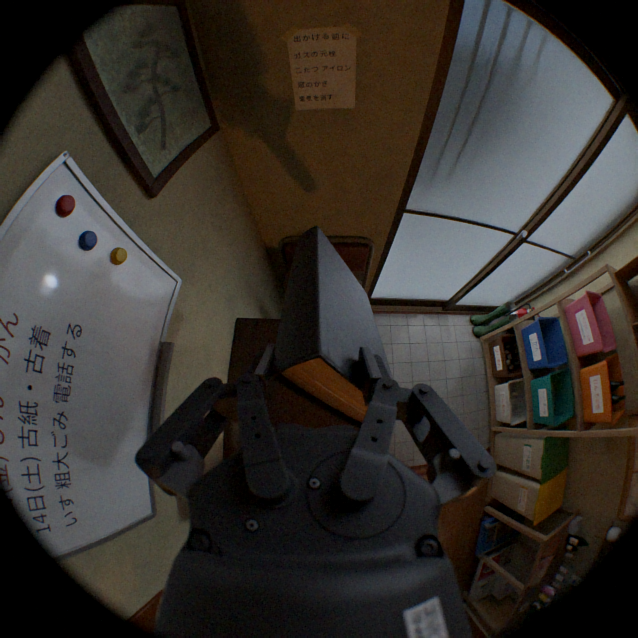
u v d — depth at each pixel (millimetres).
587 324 518
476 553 598
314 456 59
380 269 1133
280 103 330
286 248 831
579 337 568
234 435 467
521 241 716
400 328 1538
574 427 613
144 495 152
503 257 856
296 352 108
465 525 831
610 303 482
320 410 503
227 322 550
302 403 510
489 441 1133
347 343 143
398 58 210
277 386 527
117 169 143
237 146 430
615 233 371
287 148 455
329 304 150
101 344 154
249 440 57
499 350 1264
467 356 1433
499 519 673
